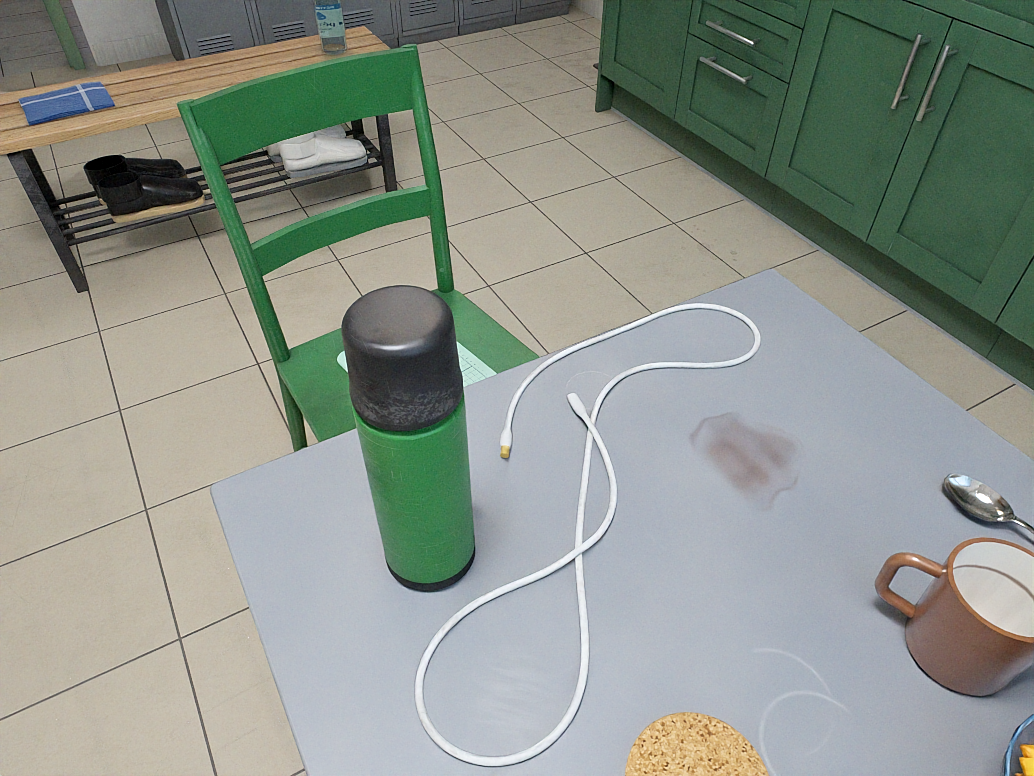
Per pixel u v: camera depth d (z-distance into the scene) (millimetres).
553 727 541
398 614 604
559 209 2415
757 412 764
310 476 703
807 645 587
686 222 2364
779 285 915
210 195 2192
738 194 2476
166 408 1783
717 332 852
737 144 2312
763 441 736
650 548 649
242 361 1900
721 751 524
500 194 2480
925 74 1714
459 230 2327
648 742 529
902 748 532
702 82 2363
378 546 649
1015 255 1678
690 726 536
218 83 2019
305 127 1118
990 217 1706
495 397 778
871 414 763
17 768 1213
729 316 873
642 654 581
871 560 641
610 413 762
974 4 1570
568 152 2686
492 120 2863
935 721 546
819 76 1975
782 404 772
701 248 2263
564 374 803
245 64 2110
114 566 1478
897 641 589
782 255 2238
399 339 441
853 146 1959
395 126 2825
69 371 1872
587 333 1982
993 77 1595
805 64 1991
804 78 2009
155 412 1774
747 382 795
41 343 1946
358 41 2235
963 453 726
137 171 2138
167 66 2098
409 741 534
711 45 2263
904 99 1780
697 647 585
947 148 1738
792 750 531
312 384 1201
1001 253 1705
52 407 1784
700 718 541
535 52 3339
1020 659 509
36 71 3172
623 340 842
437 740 529
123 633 1379
